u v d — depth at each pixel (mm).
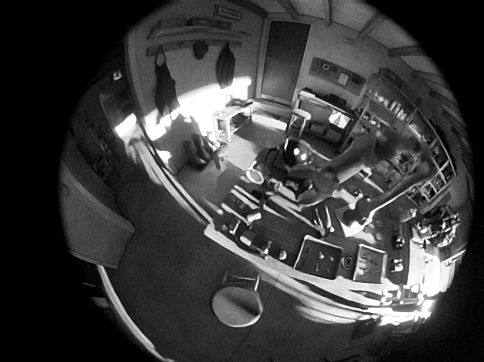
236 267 996
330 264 409
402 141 151
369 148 211
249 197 547
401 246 403
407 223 501
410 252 361
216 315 379
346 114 1547
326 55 1197
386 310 544
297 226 498
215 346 406
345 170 262
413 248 374
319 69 1476
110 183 1112
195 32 445
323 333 571
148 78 470
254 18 726
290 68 1712
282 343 522
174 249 963
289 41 1218
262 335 587
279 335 594
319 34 878
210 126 1748
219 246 1086
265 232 470
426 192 1406
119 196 1066
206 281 862
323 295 876
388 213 577
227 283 514
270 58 1610
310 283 959
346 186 664
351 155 249
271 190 582
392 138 162
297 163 602
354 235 492
